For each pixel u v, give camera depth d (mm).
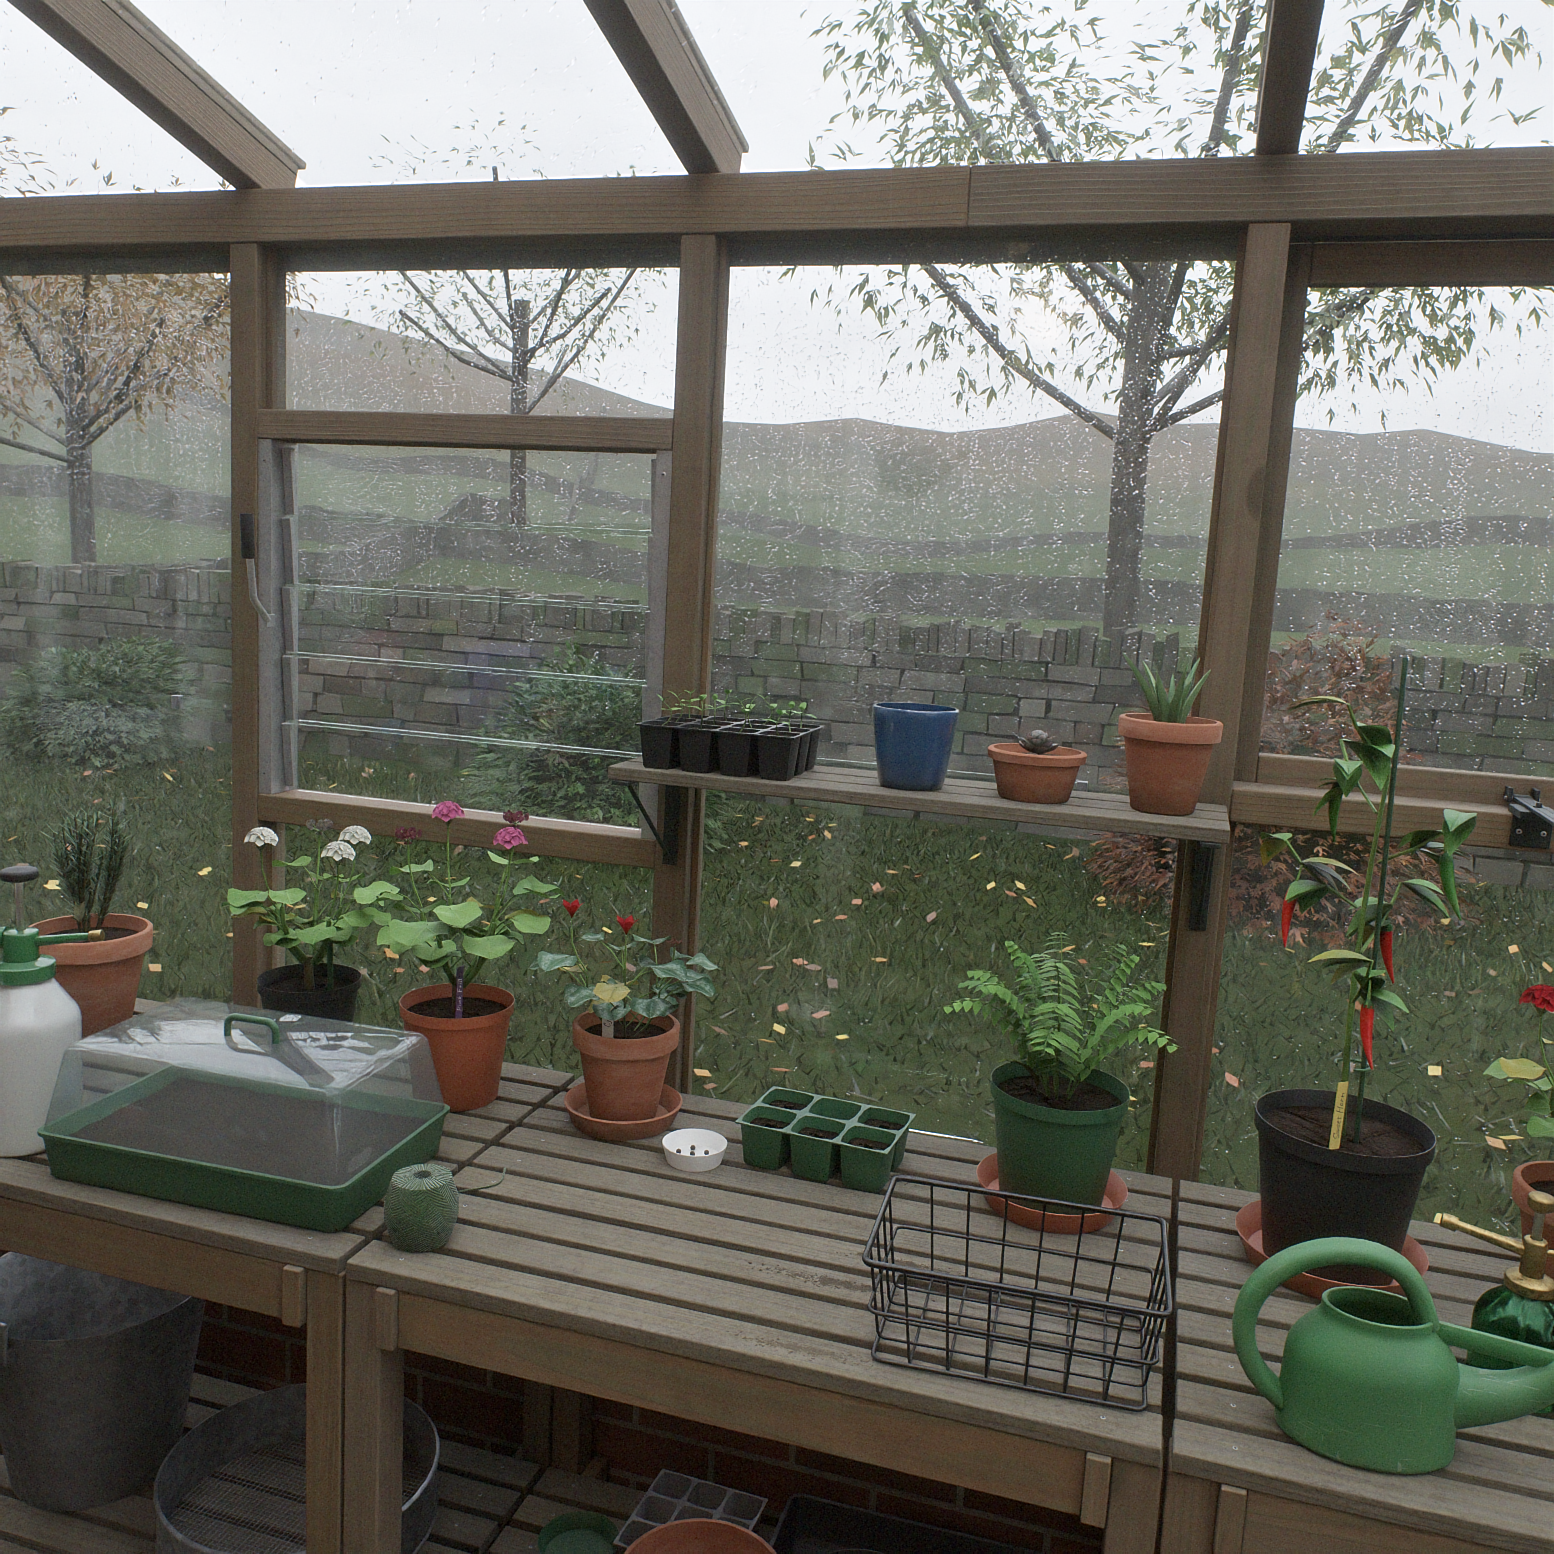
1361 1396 1051
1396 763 1298
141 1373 1664
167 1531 1551
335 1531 1336
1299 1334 1092
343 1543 1344
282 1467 1768
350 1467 1320
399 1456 1347
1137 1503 1088
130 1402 1665
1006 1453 1114
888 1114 1592
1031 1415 1106
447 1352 1267
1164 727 1412
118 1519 1663
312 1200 1328
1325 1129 1374
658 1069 1608
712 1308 1244
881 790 1505
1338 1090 1321
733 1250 1347
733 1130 1635
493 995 1733
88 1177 1401
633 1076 1588
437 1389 1939
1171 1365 1549
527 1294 1246
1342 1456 1061
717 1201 1449
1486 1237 1175
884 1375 1150
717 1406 1189
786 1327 1224
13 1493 1705
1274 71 1319
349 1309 1297
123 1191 1395
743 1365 1174
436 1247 1314
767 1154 1529
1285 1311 1289
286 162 1866
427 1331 1271
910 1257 1352
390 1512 1341
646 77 1460
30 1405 1625
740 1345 1183
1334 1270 1317
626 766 1579
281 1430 1820
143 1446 1699
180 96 1668
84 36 1522
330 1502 1333
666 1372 1200
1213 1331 1247
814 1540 1686
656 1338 1196
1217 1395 1148
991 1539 1713
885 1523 1662
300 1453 1802
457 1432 1937
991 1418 1112
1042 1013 1514
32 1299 1801
